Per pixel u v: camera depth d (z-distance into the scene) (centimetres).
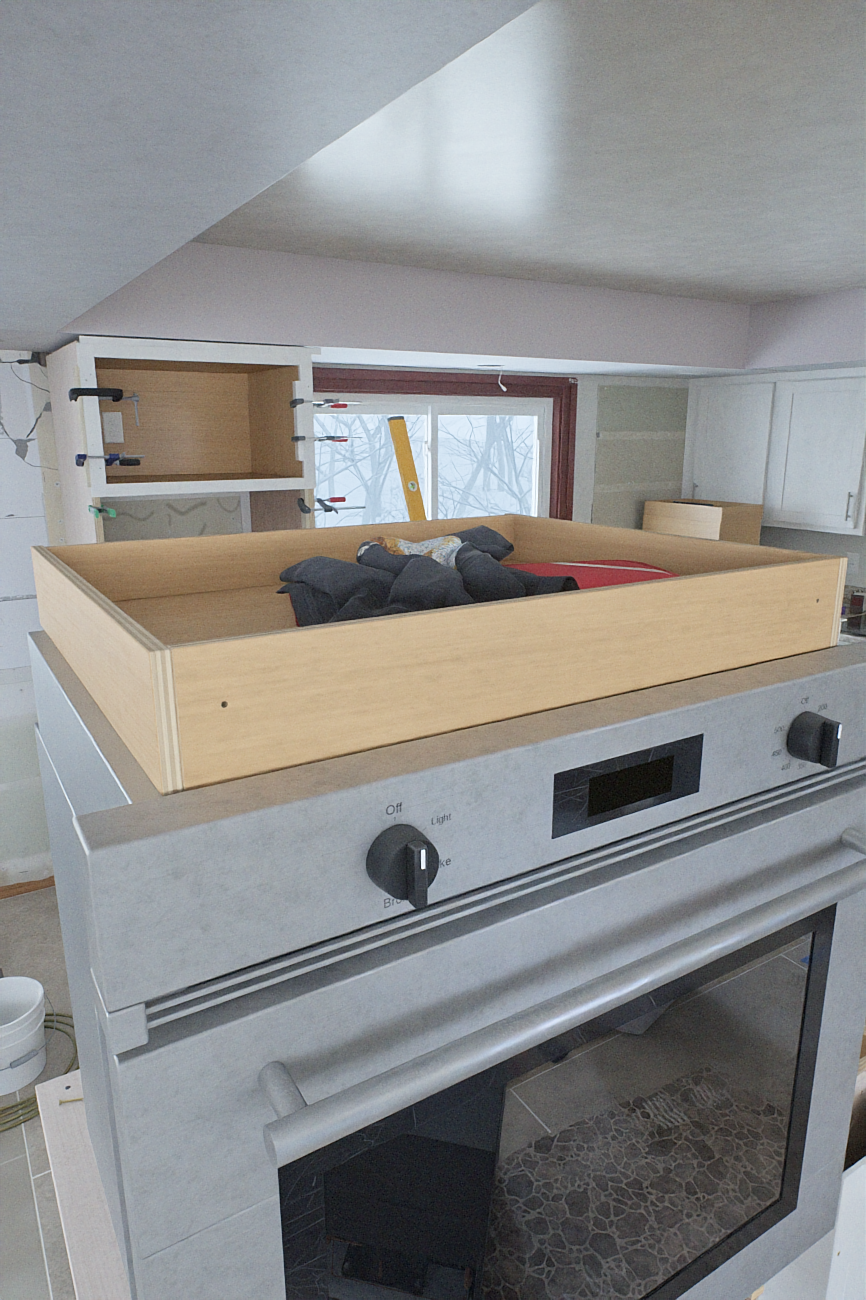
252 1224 51.9
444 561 88.9
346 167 188.3
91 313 250.2
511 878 64.2
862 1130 130.6
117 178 98.1
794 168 190.0
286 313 280.7
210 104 76.1
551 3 116.5
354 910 50.8
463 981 56.9
